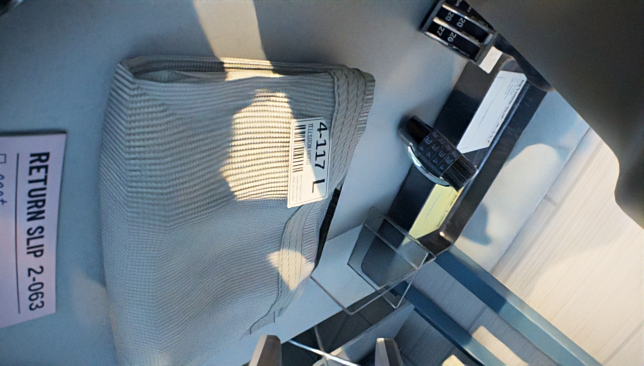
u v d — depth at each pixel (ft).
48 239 0.527
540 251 2.127
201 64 0.567
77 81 0.446
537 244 2.128
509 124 1.833
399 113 1.152
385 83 1.012
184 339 0.759
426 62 1.088
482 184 1.959
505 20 0.265
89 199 0.566
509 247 2.211
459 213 2.051
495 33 0.881
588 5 0.168
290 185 0.726
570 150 1.878
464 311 2.432
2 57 0.356
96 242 0.622
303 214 0.925
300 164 0.727
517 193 2.055
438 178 1.307
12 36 0.352
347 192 1.209
